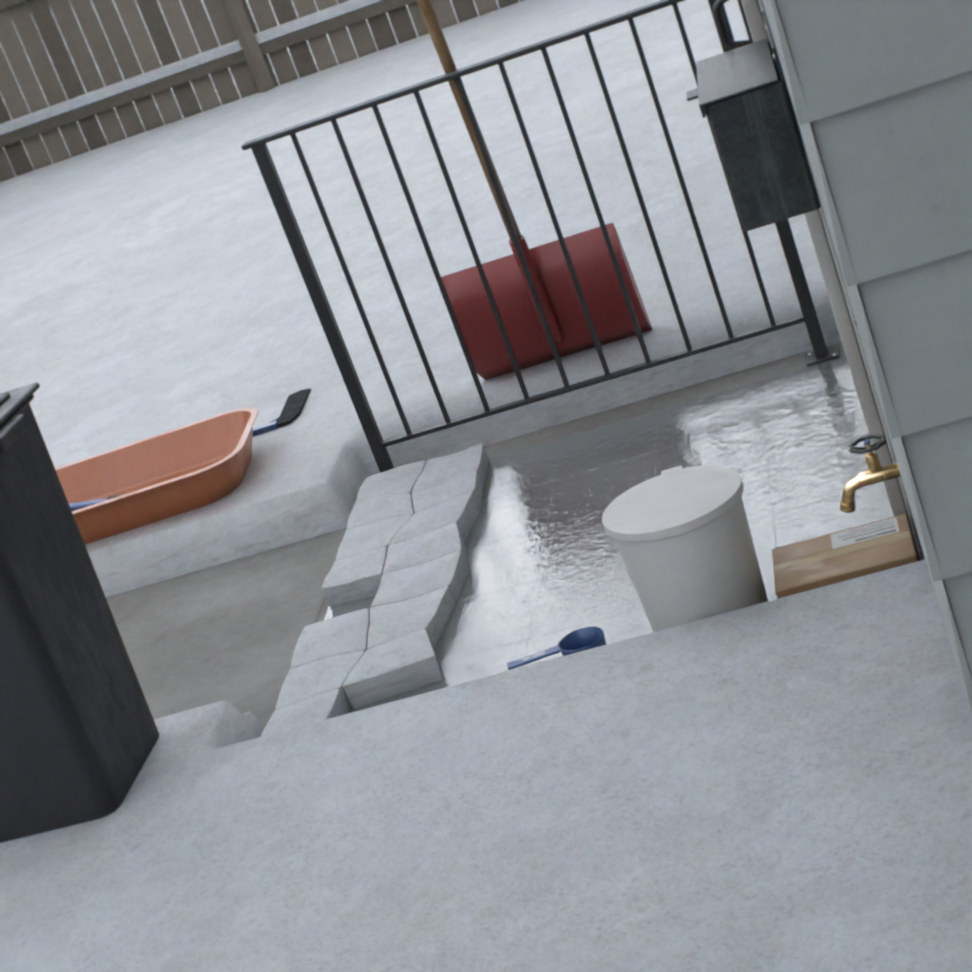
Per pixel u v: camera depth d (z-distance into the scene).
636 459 4.316
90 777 3.249
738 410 4.381
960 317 1.252
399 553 4.125
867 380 3.326
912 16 1.178
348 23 13.017
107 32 13.240
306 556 4.479
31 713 3.197
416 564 4.048
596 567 3.826
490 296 4.532
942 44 1.181
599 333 4.780
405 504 4.415
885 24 1.181
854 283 1.246
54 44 13.309
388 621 3.805
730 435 4.251
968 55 1.182
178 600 4.504
